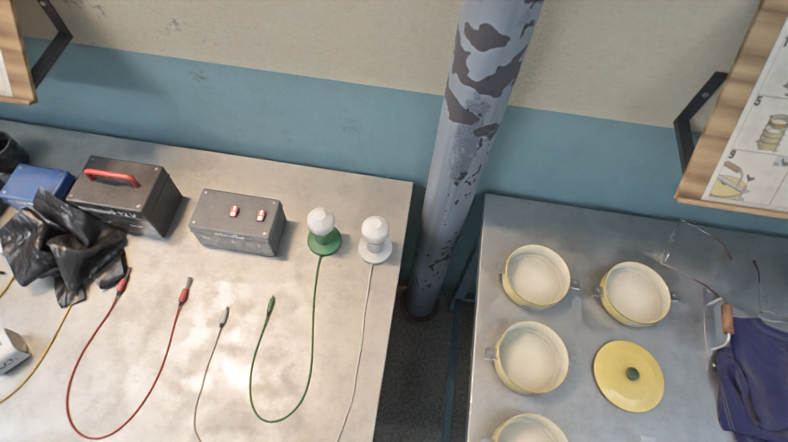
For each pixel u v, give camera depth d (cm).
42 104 121.3
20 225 101.3
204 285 106.1
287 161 126.2
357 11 82.1
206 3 85.7
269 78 99.9
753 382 96.0
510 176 116.3
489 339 102.3
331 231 107.9
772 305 108.2
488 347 101.4
